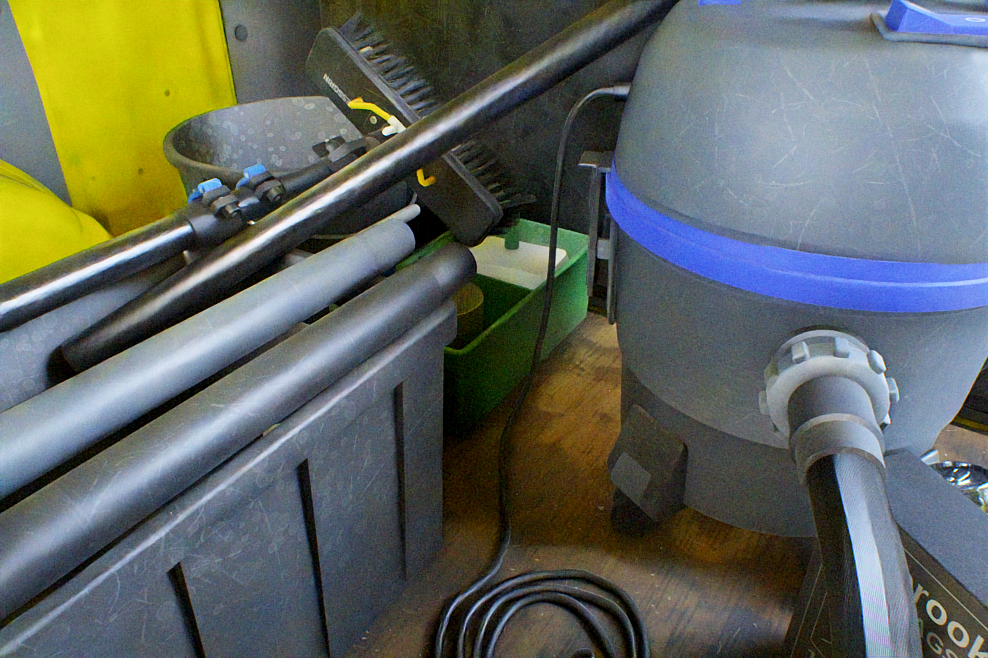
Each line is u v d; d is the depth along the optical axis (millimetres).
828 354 445
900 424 526
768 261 463
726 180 458
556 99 901
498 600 602
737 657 568
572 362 894
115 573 337
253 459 396
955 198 423
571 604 601
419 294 493
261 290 479
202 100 1015
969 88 409
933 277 445
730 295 498
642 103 514
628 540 664
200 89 1007
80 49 868
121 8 889
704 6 509
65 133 893
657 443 609
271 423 406
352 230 867
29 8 819
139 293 643
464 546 658
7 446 360
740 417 543
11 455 361
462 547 657
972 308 471
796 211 444
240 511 396
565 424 798
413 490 576
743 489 583
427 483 593
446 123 566
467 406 761
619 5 560
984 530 421
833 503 376
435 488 608
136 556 345
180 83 980
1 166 823
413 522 593
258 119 1015
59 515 319
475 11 907
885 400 447
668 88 484
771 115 435
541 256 904
